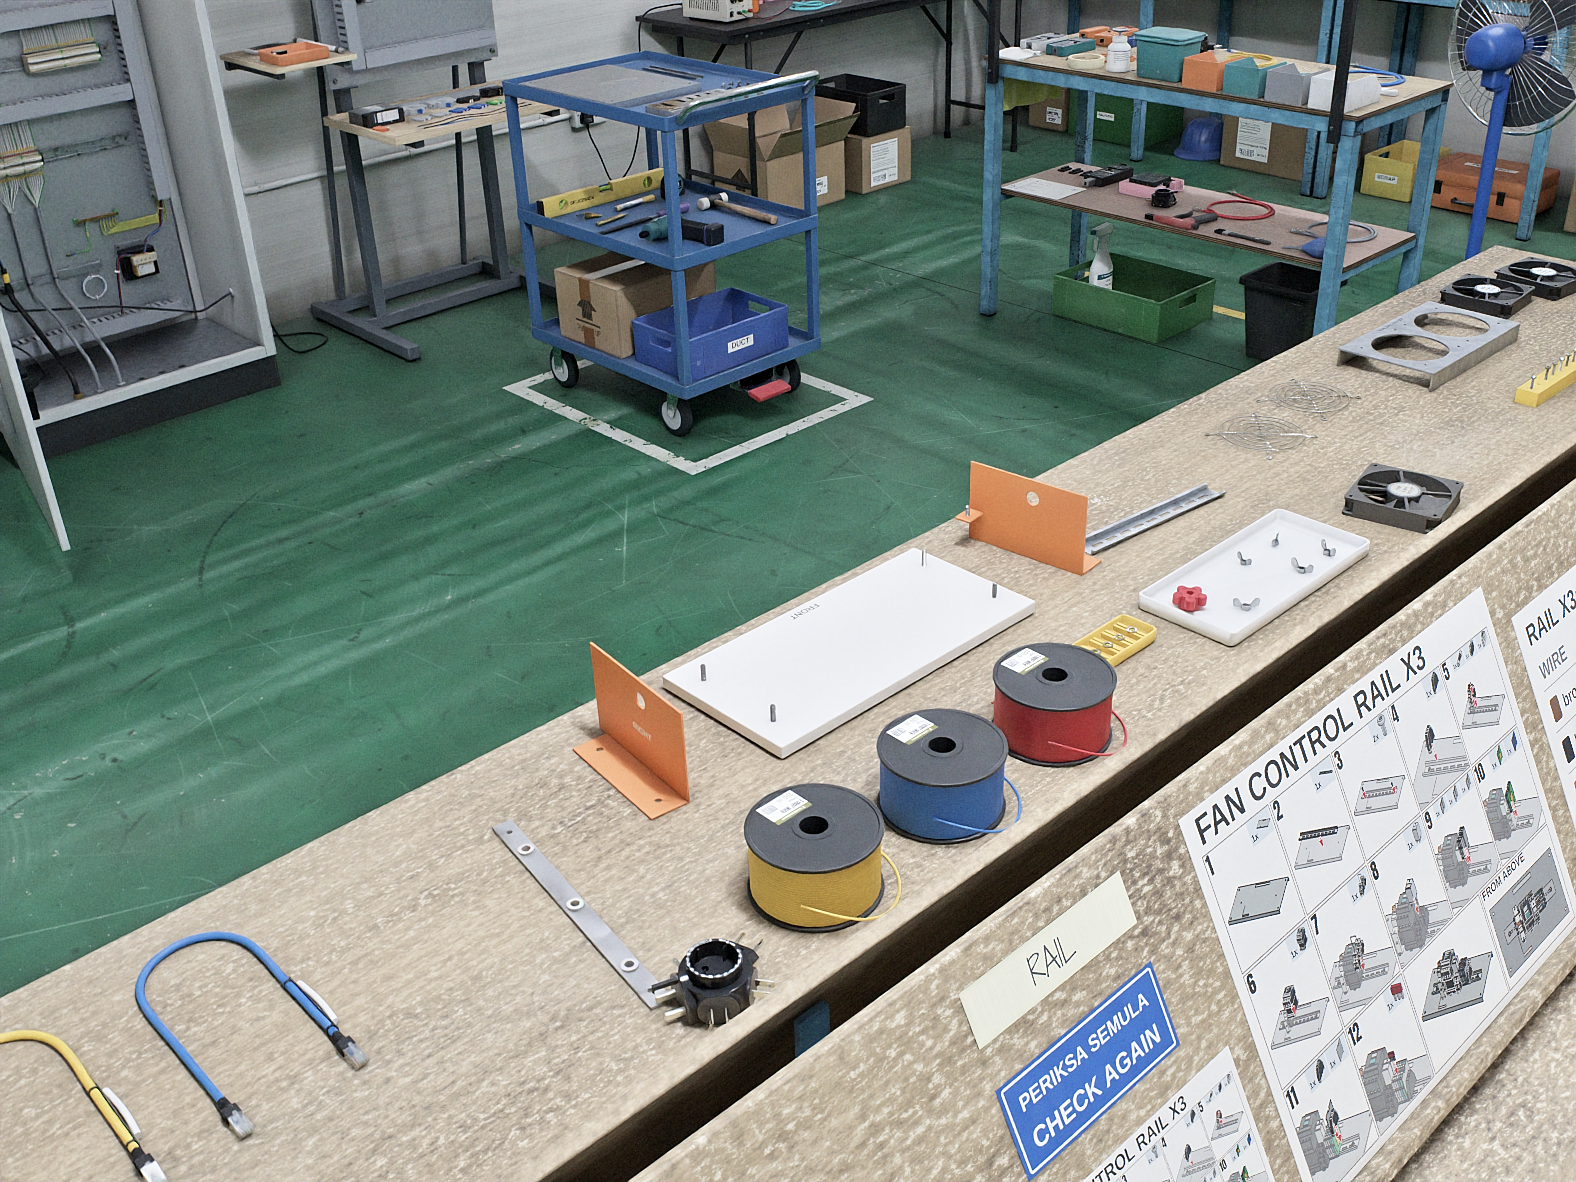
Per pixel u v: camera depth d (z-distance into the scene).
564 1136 0.780
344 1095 1.209
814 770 1.555
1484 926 1.200
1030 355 4.641
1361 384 2.346
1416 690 1.178
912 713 1.512
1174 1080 0.979
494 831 1.487
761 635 1.748
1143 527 1.958
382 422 4.389
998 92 4.596
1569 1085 1.169
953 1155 0.868
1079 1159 0.924
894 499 3.847
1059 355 4.633
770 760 1.572
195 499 4.001
